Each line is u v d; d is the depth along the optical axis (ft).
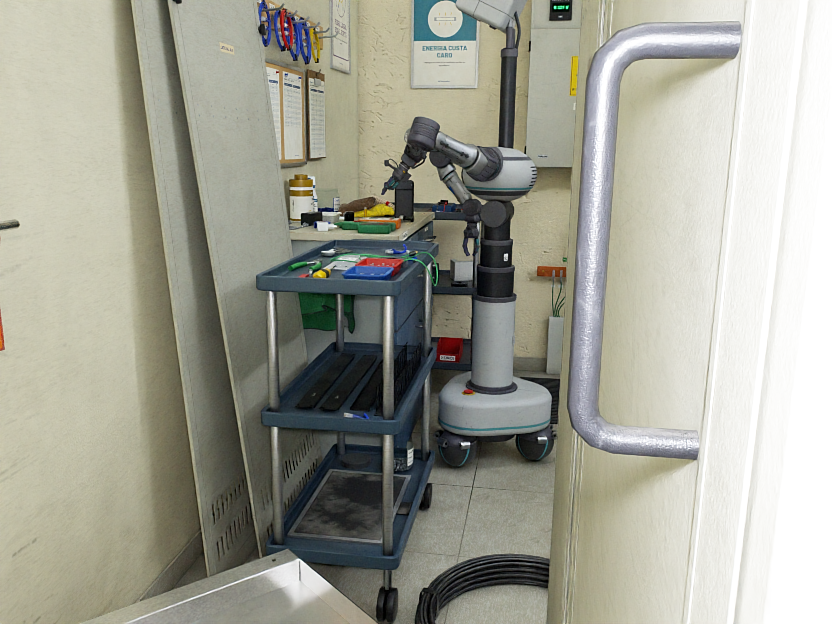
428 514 7.879
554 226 12.245
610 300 1.618
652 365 1.009
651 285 1.051
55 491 4.887
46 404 4.754
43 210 4.636
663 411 0.908
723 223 0.657
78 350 5.061
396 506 6.859
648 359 1.046
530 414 8.802
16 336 4.448
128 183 5.575
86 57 4.994
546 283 12.469
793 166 0.508
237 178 6.488
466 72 11.921
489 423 8.713
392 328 5.584
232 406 6.693
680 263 0.846
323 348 8.226
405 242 7.513
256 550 7.157
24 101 4.420
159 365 6.170
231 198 6.336
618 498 1.310
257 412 6.555
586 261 0.690
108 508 5.518
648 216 1.112
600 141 0.663
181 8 5.683
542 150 11.481
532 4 11.109
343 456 7.989
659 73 1.072
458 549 7.212
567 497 2.938
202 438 6.102
